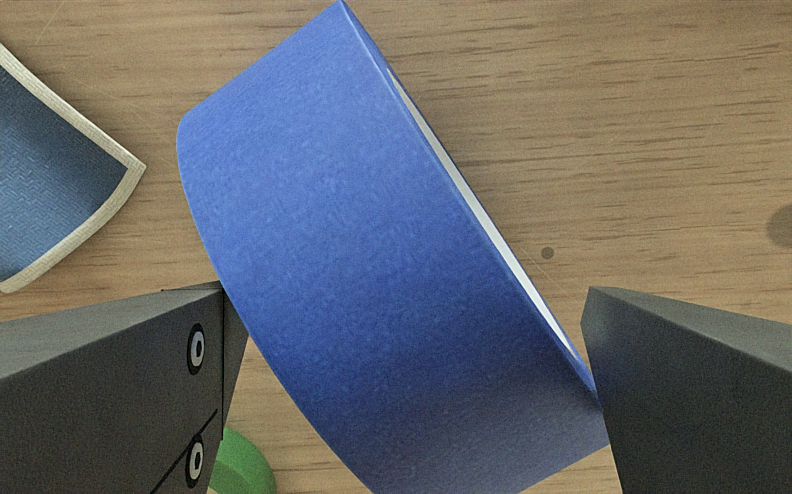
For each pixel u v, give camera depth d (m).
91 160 0.220
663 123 0.219
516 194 0.226
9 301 0.240
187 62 0.215
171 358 0.098
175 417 0.100
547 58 0.213
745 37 0.211
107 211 0.225
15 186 0.218
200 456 0.111
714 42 0.211
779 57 0.213
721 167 0.222
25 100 0.215
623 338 0.114
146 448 0.090
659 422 0.098
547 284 0.235
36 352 0.069
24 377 0.062
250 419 0.253
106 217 0.226
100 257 0.235
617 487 0.258
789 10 0.209
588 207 0.227
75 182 0.223
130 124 0.221
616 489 0.258
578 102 0.217
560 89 0.216
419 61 0.214
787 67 0.213
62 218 0.222
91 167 0.221
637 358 0.107
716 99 0.216
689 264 0.232
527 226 0.229
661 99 0.216
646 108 0.217
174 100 0.219
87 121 0.213
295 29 0.212
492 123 0.219
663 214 0.227
